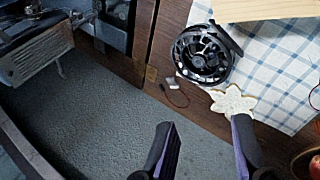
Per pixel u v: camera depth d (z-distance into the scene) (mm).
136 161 366
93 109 429
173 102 381
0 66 163
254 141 85
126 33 319
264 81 232
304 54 178
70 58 524
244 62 233
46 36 205
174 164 110
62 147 352
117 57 391
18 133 319
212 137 435
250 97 255
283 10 118
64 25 223
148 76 371
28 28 189
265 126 280
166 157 98
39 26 196
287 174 321
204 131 443
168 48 295
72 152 350
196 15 230
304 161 272
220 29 199
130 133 407
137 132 412
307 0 103
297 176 295
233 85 257
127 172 347
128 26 308
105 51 402
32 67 208
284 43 186
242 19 143
